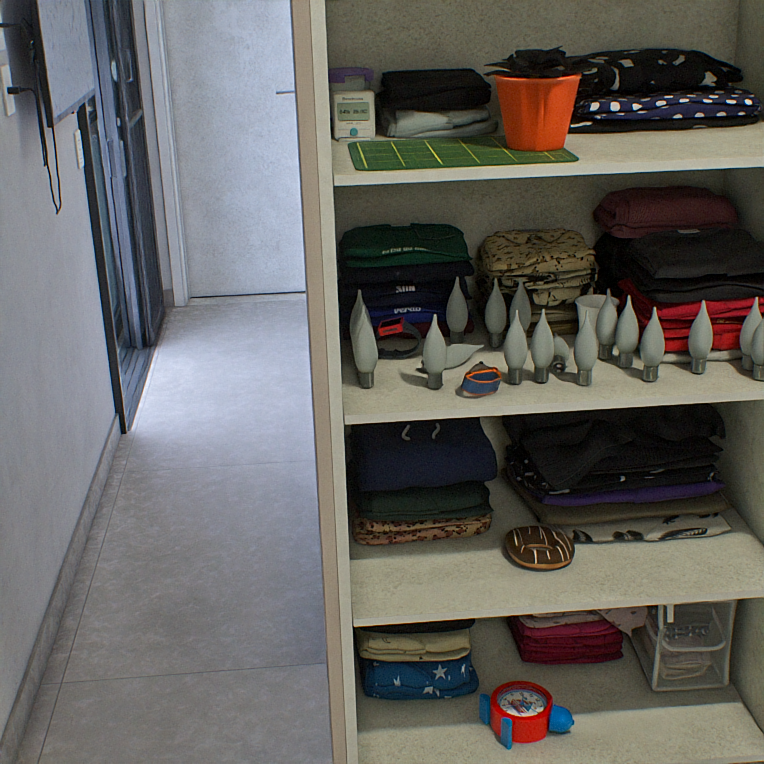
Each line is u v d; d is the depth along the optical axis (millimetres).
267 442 4095
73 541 3271
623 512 1887
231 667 2826
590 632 2053
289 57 5384
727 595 1713
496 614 1689
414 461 1824
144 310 5032
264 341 5136
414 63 1804
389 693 1982
